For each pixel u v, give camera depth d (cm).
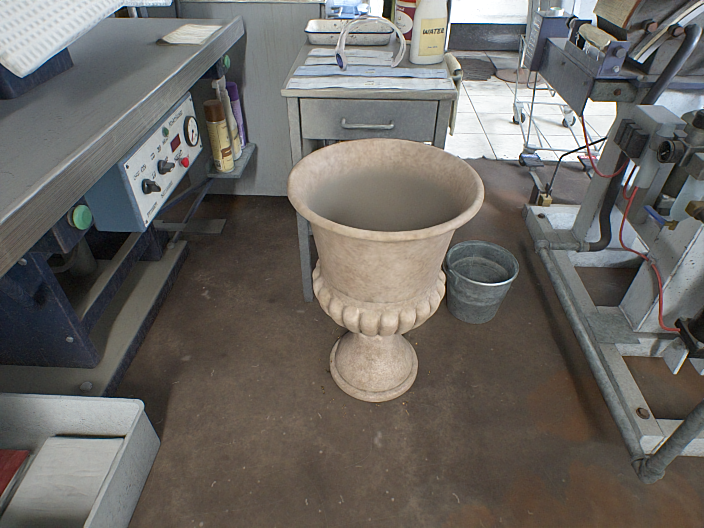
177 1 146.0
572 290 143.5
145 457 103.7
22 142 72.4
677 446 77.1
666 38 119.3
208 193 196.9
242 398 122.2
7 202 58.1
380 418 117.5
